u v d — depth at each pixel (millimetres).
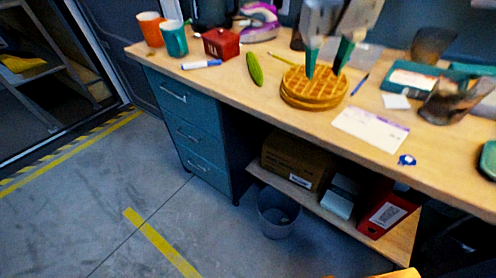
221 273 1104
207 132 913
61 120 1927
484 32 629
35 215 1359
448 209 1022
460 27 648
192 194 1398
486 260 487
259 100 609
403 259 875
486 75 600
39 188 1482
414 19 692
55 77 2358
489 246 496
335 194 1022
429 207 1072
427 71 631
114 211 1348
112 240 1236
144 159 1606
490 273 501
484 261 491
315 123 538
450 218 1042
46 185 1495
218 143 913
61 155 1663
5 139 1795
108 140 1749
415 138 494
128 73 1651
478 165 443
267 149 1043
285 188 1090
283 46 819
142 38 1244
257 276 1090
